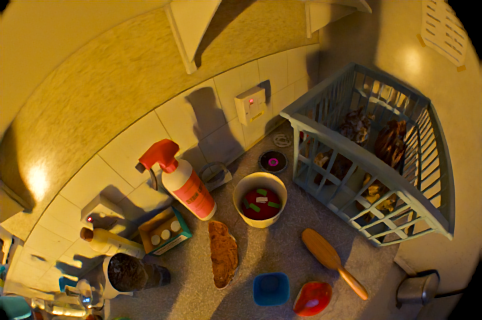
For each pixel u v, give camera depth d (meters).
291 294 0.240
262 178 0.387
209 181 0.491
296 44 0.416
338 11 0.253
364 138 0.397
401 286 0.382
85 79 0.159
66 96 0.147
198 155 0.419
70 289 0.175
